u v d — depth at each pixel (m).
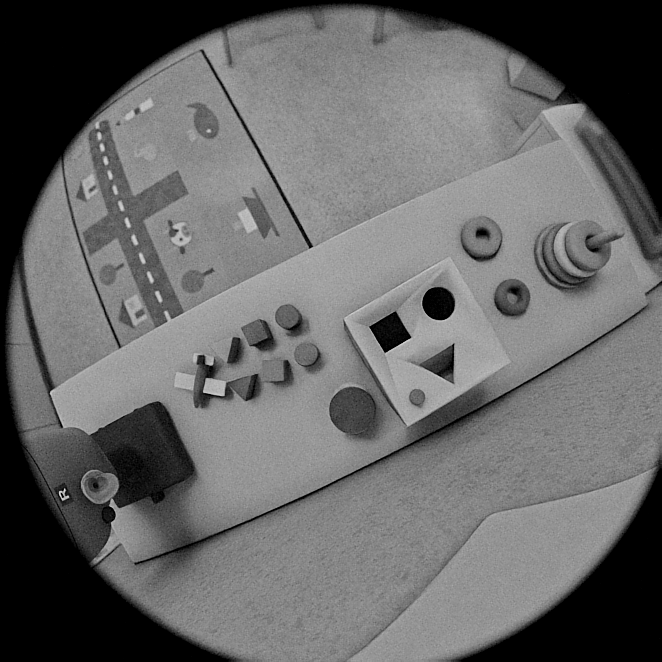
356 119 1.281
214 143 1.274
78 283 1.261
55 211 1.272
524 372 0.472
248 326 0.442
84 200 1.268
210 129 1.276
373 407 0.401
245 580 0.308
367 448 0.469
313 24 1.300
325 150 1.277
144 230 1.262
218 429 0.470
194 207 1.265
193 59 1.289
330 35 1.297
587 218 0.480
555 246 0.435
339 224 1.267
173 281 1.256
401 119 1.282
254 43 1.296
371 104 1.284
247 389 0.440
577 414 0.314
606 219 0.480
